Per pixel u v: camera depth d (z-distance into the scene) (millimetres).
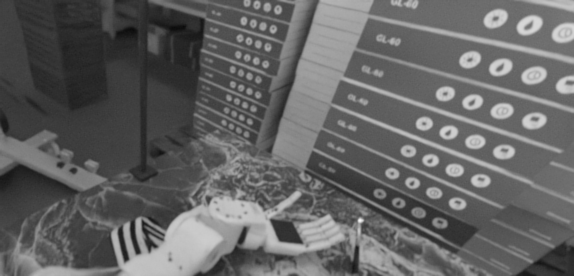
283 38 1522
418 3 759
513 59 690
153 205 820
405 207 988
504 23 678
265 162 1003
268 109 1786
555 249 1675
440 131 837
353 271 688
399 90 867
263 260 710
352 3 1373
